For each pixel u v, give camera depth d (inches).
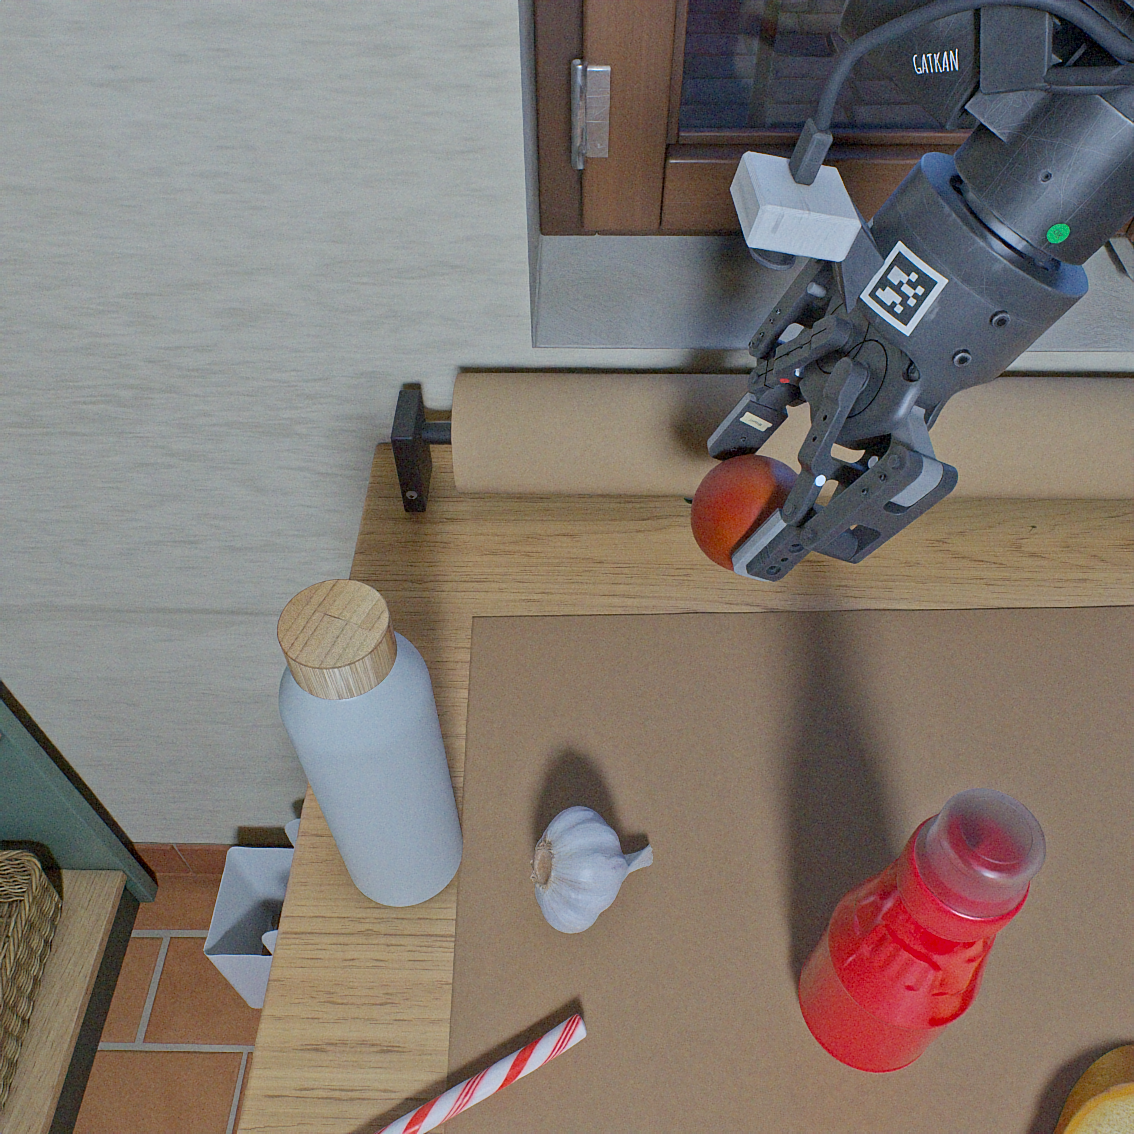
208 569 35.86
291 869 21.89
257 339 27.82
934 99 12.93
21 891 50.56
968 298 13.19
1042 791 22.89
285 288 26.46
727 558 17.78
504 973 20.41
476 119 22.69
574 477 26.33
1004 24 11.56
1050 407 25.60
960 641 25.54
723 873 21.70
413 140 23.14
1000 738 23.76
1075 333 27.90
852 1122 18.64
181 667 40.88
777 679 24.87
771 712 24.27
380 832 18.28
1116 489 26.29
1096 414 25.51
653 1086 19.05
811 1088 19.00
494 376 26.59
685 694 24.62
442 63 21.75
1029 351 27.49
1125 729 23.89
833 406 15.24
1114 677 24.83
